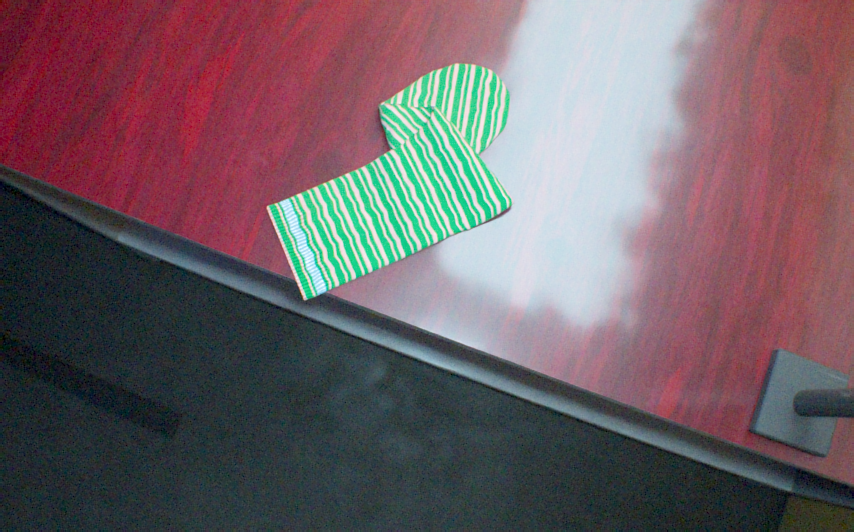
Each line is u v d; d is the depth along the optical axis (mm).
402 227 480
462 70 501
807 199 490
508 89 501
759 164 494
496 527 1312
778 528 1310
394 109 484
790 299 478
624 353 472
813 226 487
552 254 482
